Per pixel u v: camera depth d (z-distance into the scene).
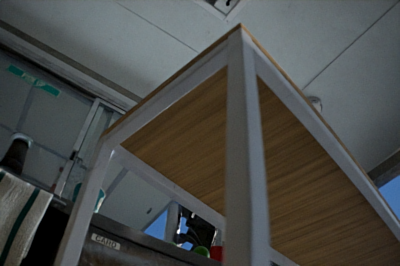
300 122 0.554
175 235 1.090
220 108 0.547
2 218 0.582
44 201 0.660
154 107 0.524
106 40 1.688
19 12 1.572
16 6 1.550
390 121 1.951
